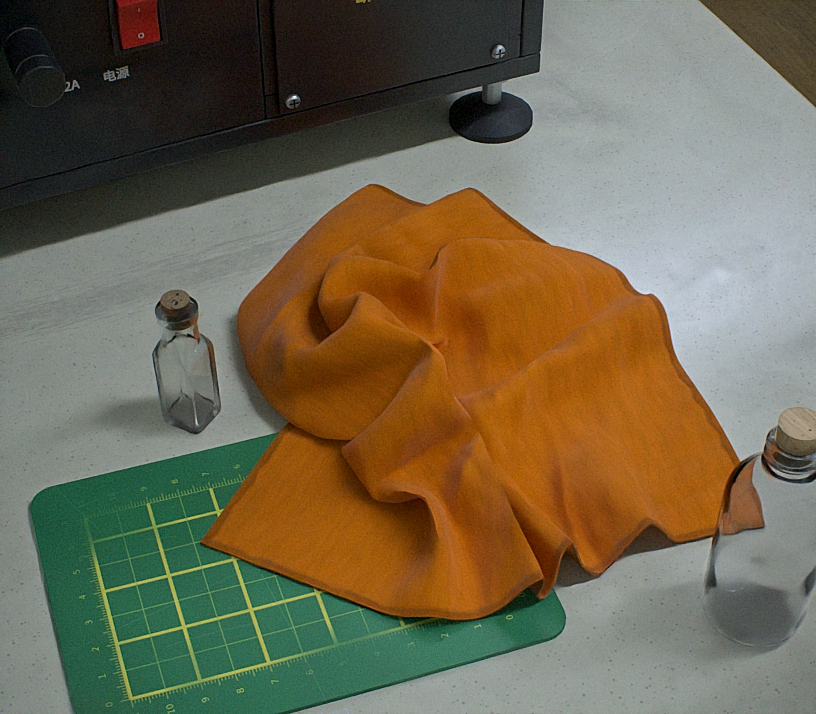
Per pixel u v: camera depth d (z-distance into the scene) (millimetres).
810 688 526
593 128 777
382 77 708
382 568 562
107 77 648
